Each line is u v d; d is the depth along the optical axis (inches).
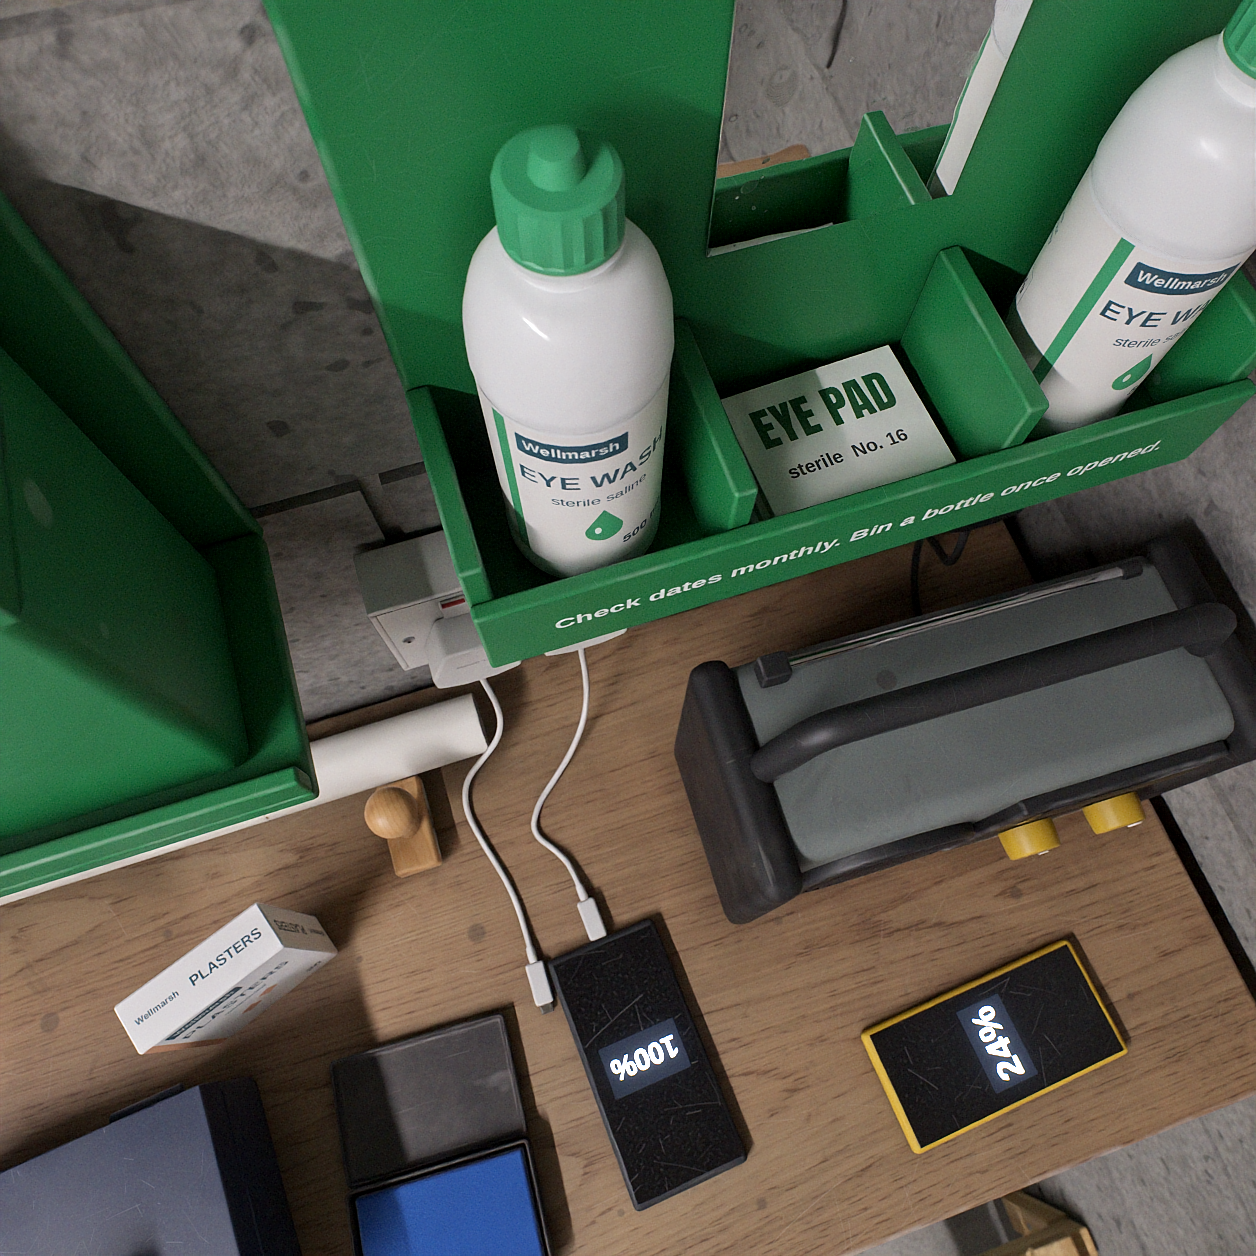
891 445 16.12
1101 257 13.17
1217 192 11.62
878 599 27.53
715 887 24.57
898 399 16.46
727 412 16.33
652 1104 22.41
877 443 16.13
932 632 19.98
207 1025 20.92
